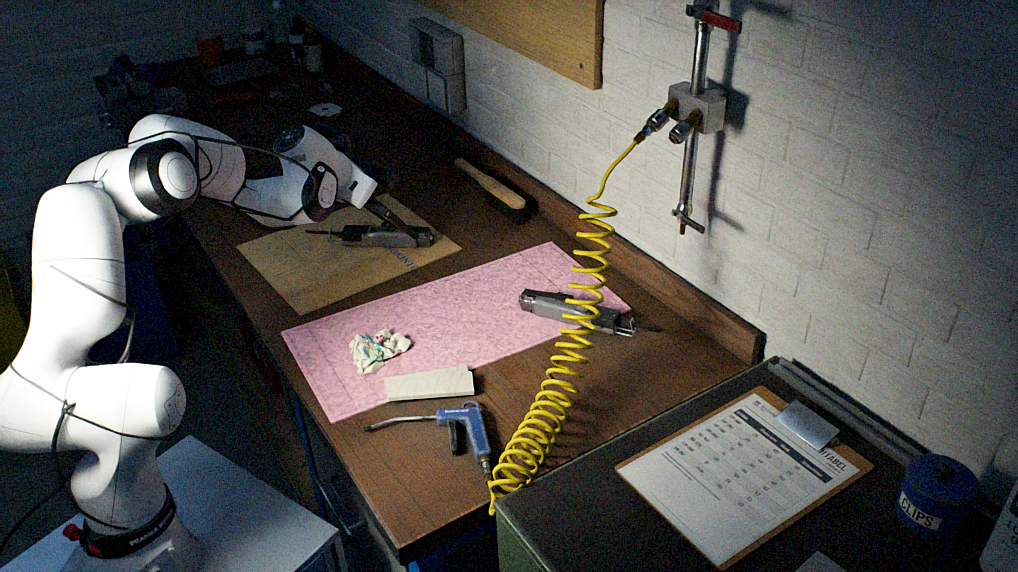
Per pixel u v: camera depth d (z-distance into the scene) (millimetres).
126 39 2859
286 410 2501
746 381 1418
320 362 1555
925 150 1111
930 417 1250
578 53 1657
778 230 1389
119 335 2844
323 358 1564
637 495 1218
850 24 1142
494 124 2102
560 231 1932
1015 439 1146
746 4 1289
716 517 1178
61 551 1326
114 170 1155
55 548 1331
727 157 1433
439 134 2336
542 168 1973
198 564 1300
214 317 2895
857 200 1235
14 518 2415
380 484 1312
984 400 1162
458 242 1901
